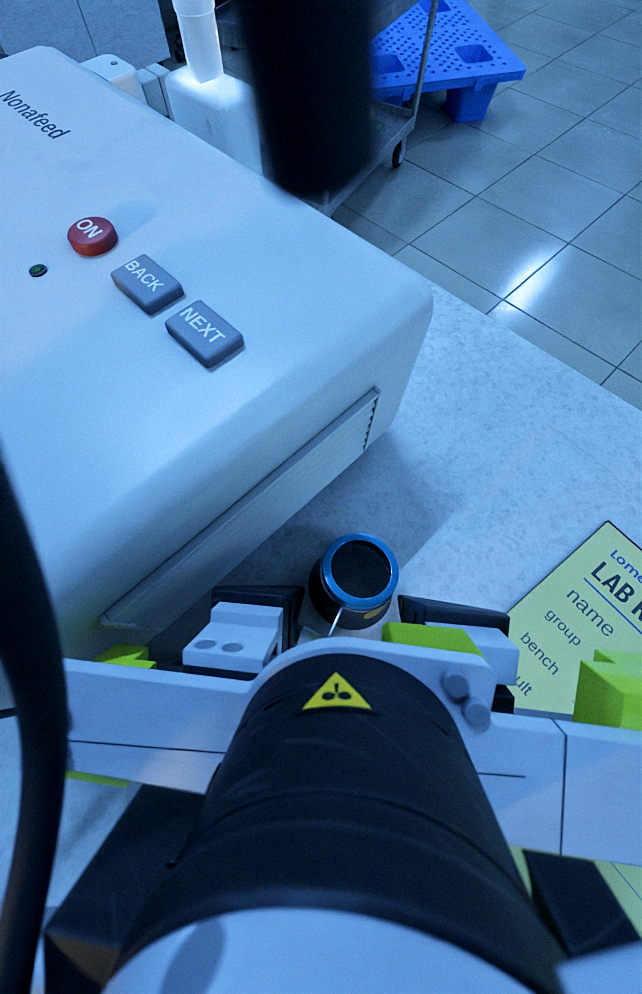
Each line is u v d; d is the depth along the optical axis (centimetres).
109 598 10.6
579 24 215.2
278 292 12.6
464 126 174.9
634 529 19.3
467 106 171.0
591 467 20.7
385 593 15.1
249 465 11.3
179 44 200.4
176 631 17.8
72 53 164.4
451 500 20.1
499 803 7.8
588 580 18.1
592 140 168.3
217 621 11.3
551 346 121.8
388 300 12.5
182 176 15.4
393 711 6.1
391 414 18.2
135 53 178.1
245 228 14.0
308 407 11.7
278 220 14.1
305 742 5.3
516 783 7.7
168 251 13.5
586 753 7.5
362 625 16.8
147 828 5.3
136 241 13.8
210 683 8.7
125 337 11.9
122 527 9.7
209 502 11.0
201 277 13.0
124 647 11.6
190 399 10.9
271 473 12.6
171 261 13.3
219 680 8.8
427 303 13.1
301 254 13.3
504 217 148.1
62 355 11.7
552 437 21.5
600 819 7.6
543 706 16.1
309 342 11.7
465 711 7.5
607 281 133.0
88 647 11.9
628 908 13.5
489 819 5.1
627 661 9.2
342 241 13.6
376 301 12.4
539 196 153.0
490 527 19.5
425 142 170.3
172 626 17.9
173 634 17.7
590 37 208.8
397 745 5.3
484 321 25.2
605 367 118.1
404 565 18.8
